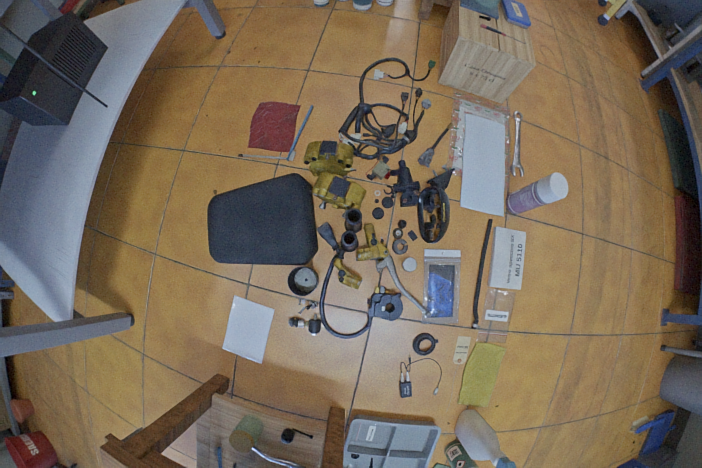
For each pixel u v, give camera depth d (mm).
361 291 664
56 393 567
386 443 589
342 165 655
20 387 541
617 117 764
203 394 496
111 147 738
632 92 797
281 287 665
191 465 561
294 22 808
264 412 511
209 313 652
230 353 635
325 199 649
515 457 565
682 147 709
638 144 746
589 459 532
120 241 684
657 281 648
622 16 931
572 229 686
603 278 659
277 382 624
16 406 417
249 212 645
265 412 512
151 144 734
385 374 628
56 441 509
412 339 643
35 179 478
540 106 756
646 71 771
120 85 516
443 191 633
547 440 569
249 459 480
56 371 588
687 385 398
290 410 610
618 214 694
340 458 399
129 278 664
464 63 639
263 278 669
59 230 452
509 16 542
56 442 507
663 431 480
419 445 585
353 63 772
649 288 645
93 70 528
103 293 653
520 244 663
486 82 683
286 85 759
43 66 338
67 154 487
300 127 720
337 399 617
